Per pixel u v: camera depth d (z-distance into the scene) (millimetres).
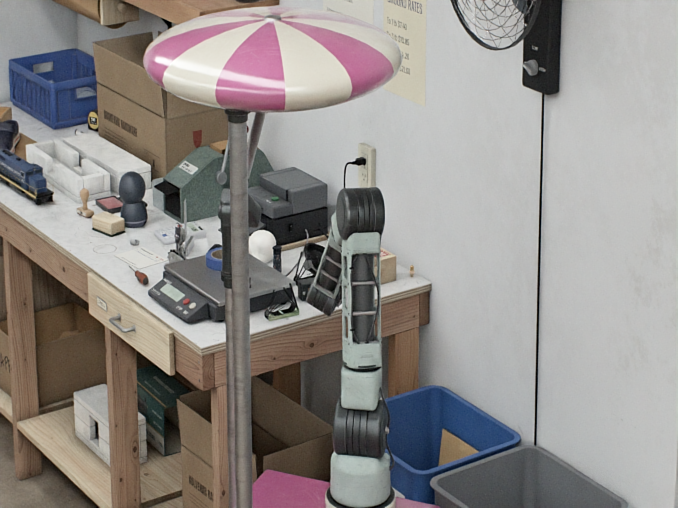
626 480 4710
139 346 5205
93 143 6291
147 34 6499
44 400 6413
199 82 3839
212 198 5828
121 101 6260
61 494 6276
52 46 7113
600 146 4599
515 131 4885
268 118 5995
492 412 5170
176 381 6209
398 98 5333
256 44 3909
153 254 5537
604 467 4779
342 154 5641
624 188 4545
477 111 5016
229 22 4049
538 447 4959
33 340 6271
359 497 4630
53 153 6320
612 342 4674
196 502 5622
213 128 6118
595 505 4769
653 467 4612
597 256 4674
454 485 4836
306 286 5189
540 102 4776
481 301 5134
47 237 5698
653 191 4456
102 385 6213
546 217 4828
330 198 5740
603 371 4723
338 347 5188
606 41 4519
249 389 4100
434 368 5387
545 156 4792
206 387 4953
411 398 5275
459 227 5171
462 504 4670
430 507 4745
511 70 4860
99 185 5989
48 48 7105
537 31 4672
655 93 4397
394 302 5271
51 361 6395
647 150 4452
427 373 5422
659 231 4459
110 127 6368
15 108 6952
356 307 4596
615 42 4492
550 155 4774
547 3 4621
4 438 6665
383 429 4621
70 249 5582
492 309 5096
